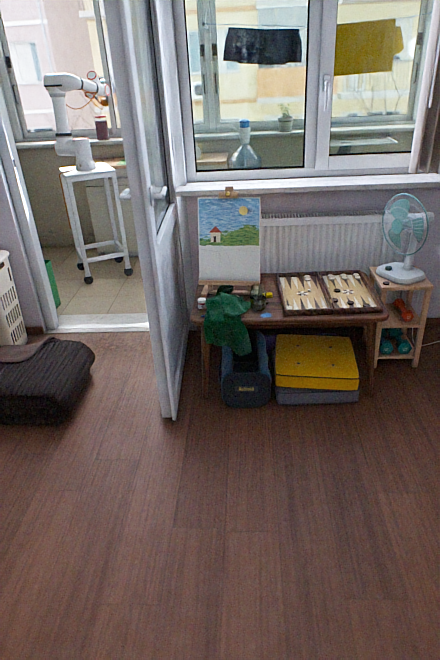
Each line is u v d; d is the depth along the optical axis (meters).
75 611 1.466
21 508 1.826
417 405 2.247
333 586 1.496
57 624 1.433
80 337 2.982
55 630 1.418
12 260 2.802
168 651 1.352
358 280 2.408
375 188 2.394
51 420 2.217
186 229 2.703
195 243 2.701
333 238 2.530
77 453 2.076
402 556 1.574
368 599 1.454
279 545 1.633
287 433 2.123
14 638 1.403
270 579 1.527
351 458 1.971
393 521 1.694
